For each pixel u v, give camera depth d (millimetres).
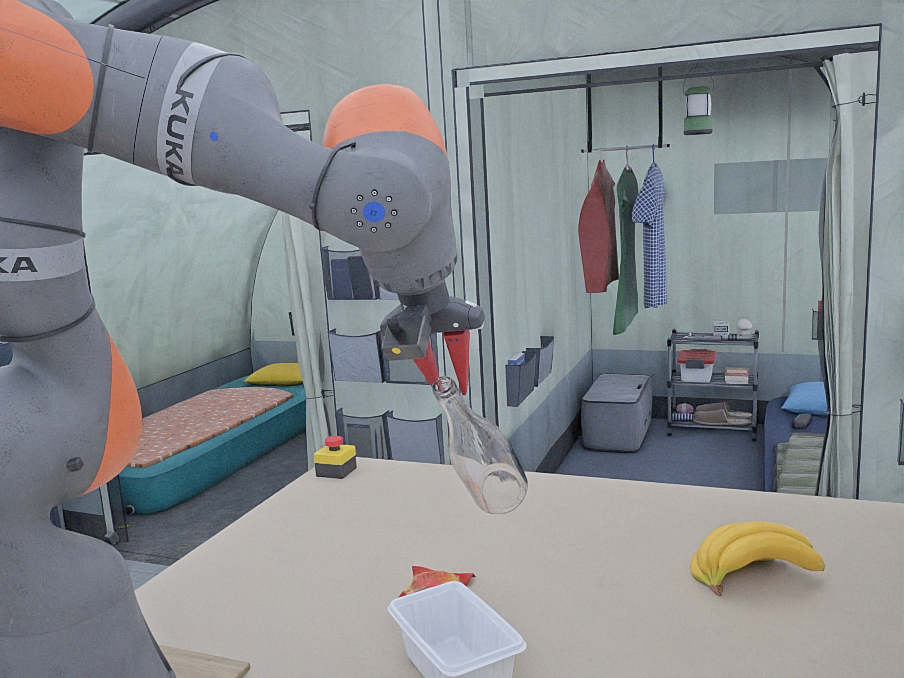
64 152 843
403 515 1545
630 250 4272
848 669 1012
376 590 1272
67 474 886
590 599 1209
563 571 1297
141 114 747
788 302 4346
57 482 880
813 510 1465
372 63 2571
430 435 2727
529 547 1386
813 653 1048
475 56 2450
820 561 1202
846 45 2094
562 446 4129
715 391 4585
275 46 2679
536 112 3574
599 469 3992
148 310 4586
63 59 714
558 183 3971
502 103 3101
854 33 2085
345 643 1132
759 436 4326
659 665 1042
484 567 1325
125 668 945
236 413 4536
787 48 2146
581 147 4410
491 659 954
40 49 705
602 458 4138
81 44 721
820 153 4136
